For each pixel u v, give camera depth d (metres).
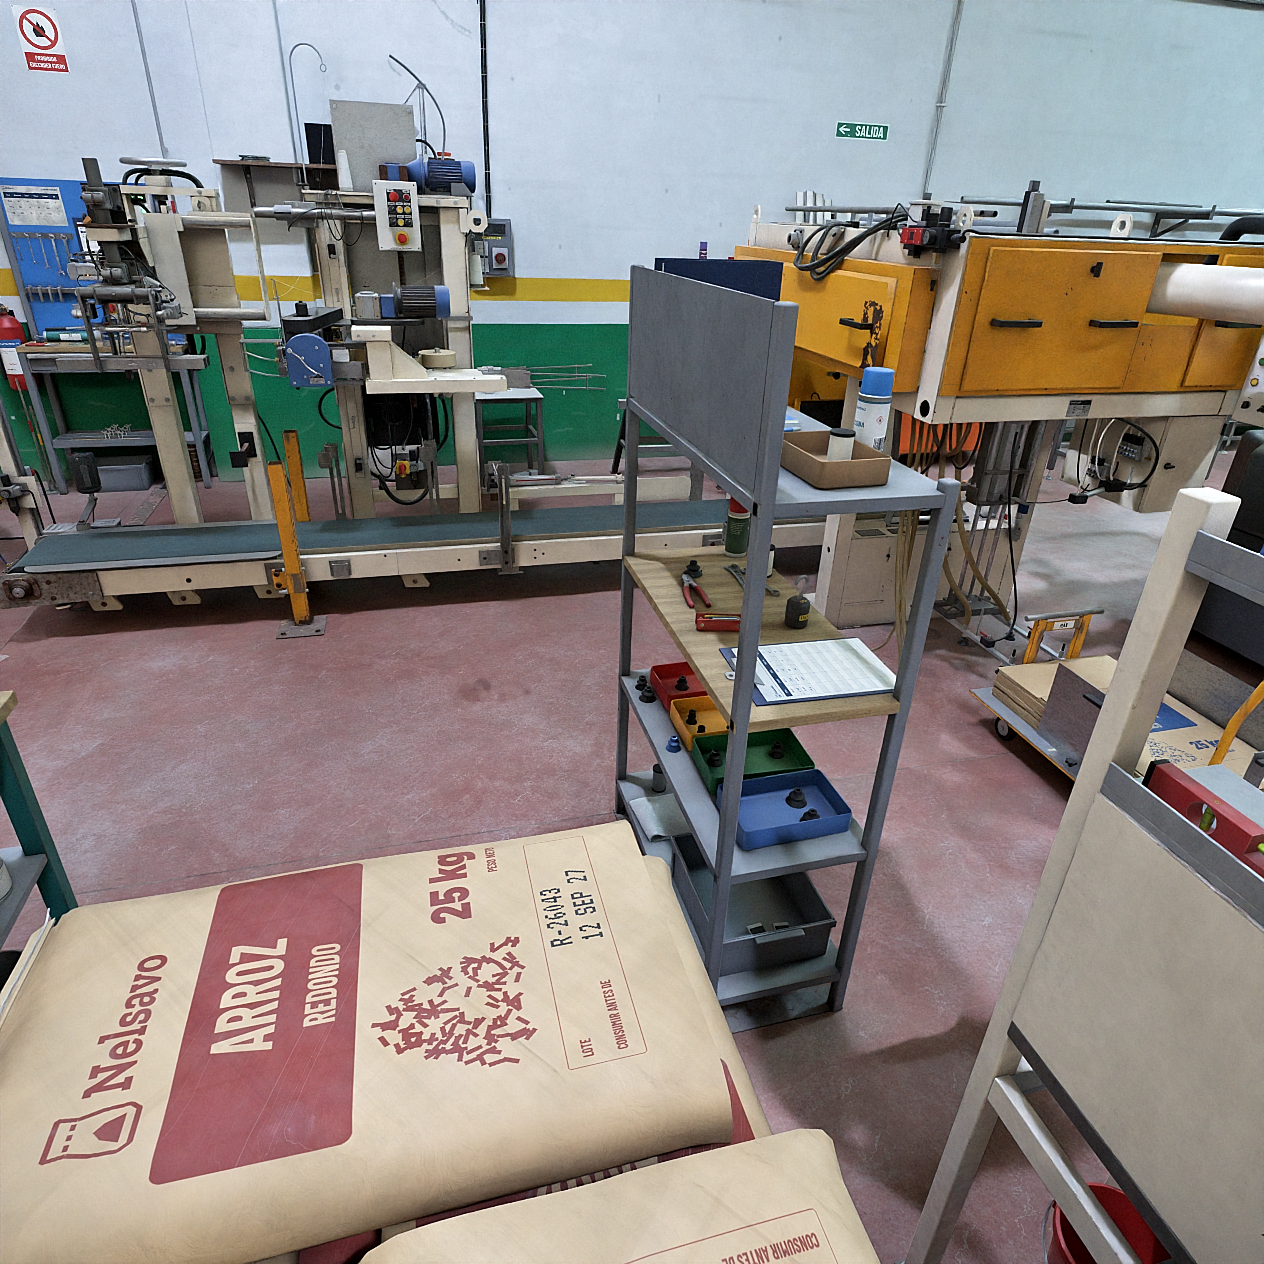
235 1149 0.698
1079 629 3.037
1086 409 2.993
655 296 1.706
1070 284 2.720
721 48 5.232
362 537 3.757
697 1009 0.846
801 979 1.883
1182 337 2.948
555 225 5.446
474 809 2.583
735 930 2.001
